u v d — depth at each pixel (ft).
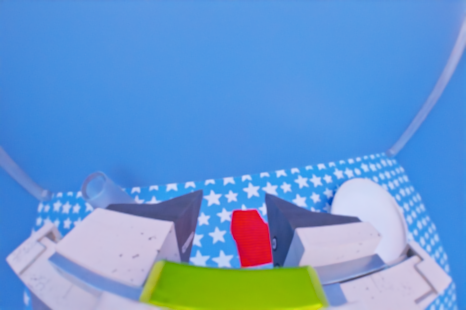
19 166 0.709
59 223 0.928
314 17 0.541
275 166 1.429
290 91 0.863
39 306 0.328
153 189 1.288
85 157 0.894
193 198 0.301
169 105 0.792
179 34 0.540
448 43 0.468
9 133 0.489
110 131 0.809
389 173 1.573
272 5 0.498
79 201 1.107
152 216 0.201
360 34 0.596
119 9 0.384
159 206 0.236
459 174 0.753
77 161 0.898
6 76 0.276
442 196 0.983
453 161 0.840
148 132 0.889
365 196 1.262
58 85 0.497
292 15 0.536
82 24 0.361
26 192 0.809
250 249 0.995
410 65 0.736
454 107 0.743
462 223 0.625
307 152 1.364
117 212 0.183
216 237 1.090
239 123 0.983
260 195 1.329
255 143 1.148
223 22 0.537
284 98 0.895
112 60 0.534
